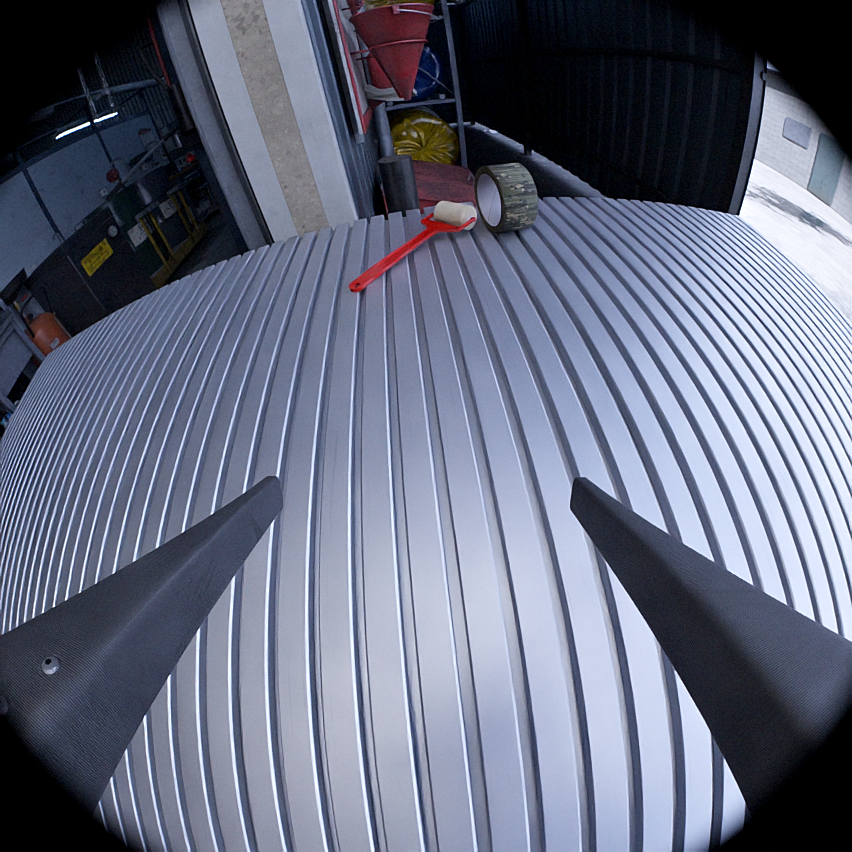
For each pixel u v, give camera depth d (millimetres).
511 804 126
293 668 191
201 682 189
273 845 110
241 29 295
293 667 192
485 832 122
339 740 162
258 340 394
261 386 341
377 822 132
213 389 354
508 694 169
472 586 211
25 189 1044
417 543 232
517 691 178
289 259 513
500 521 233
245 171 576
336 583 223
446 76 4156
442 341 338
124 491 293
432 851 116
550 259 404
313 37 420
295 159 577
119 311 589
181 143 711
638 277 378
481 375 307
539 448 259
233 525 69
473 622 198
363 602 215
